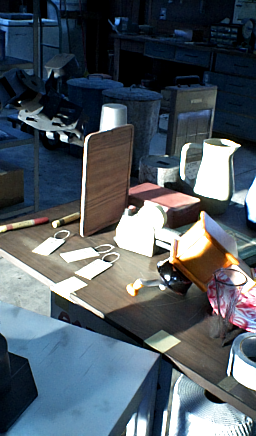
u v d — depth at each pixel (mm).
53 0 6359
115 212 1487
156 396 1022
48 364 927
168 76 6324
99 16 6576
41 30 4548
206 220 1121
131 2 6448
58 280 1195
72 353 959
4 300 2432
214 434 1415
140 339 1019
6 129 3040
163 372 991
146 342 1006
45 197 3619
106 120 1511
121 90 4014
